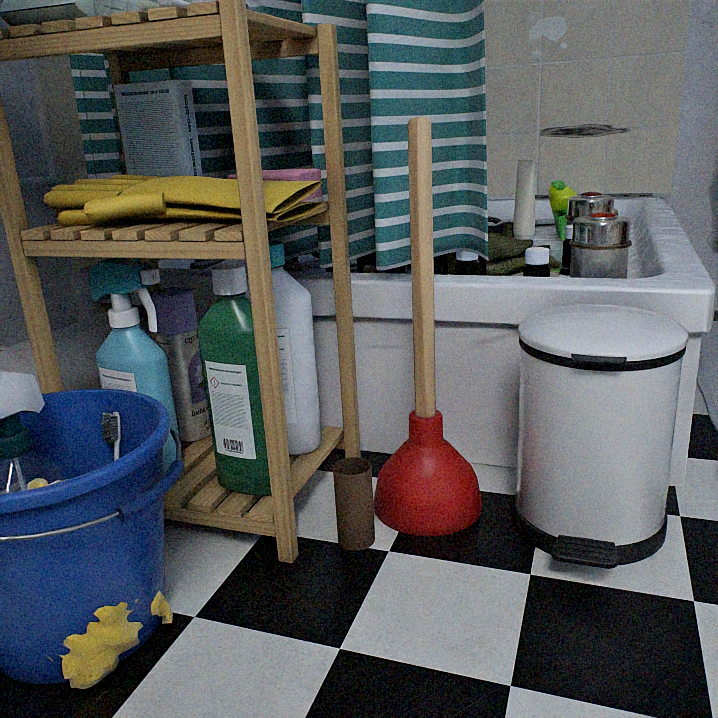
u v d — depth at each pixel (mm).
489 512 833
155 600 650
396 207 859
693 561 724
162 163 857
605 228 875
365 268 1078
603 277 896
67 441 721
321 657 623
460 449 951
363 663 613
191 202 697
